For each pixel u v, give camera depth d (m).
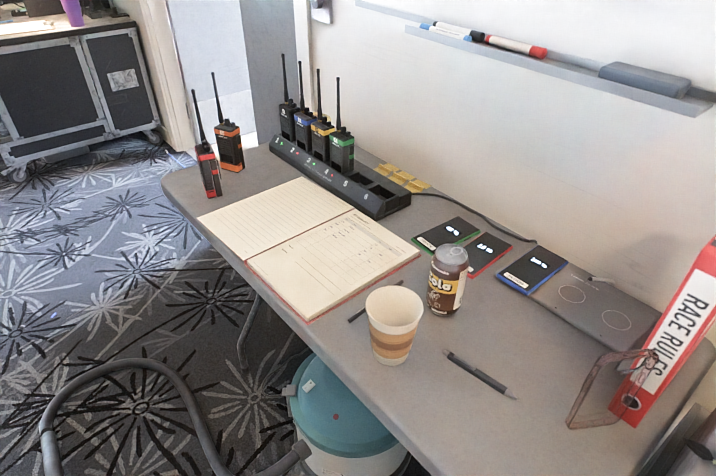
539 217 1.053
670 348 0.594
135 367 1.642
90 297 1.910
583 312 0.858
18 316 1.822
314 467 1.242
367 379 0.748
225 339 1.748
